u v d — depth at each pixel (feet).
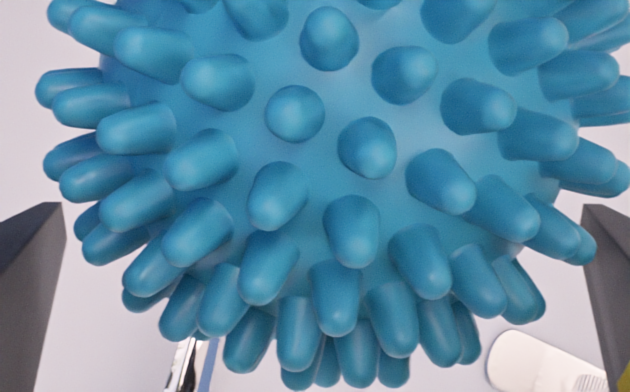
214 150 0.317
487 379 1.055
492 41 0.327
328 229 0.319
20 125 1.124
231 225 0.336
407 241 0.328
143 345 1.056
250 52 0.320
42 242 0.413
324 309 0.326
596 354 1.065
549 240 0.341
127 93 0.349
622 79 0.355
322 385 0.404
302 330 0.347
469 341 0.381
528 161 0.344
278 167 0.318
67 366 1.047
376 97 0.316
